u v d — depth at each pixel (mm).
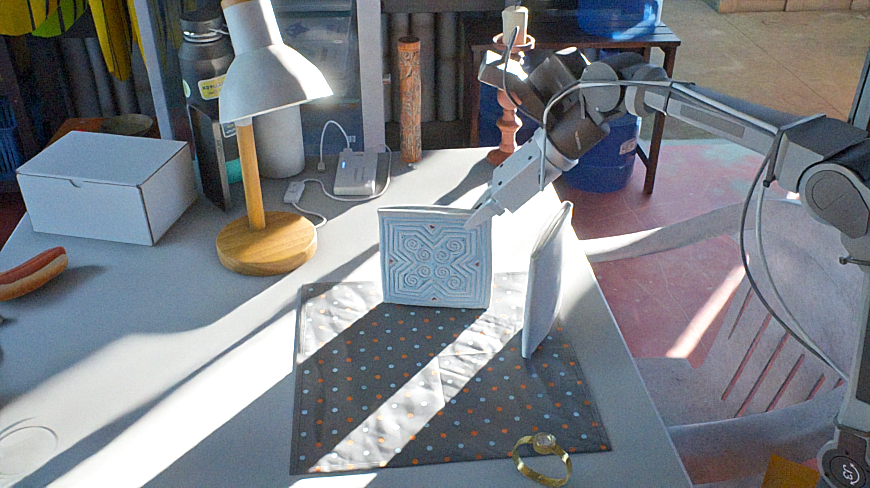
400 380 989
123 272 1189
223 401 959
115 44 1897
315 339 1055
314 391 972
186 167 1321
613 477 861
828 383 1114
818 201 708
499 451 891
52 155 1274
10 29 1891
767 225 1312
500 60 923
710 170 3023
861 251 699
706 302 2323
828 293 1169
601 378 994
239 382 987
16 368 1009
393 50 2841
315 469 869
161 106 1509
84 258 1220
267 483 855
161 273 1186
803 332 826
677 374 1464
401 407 949
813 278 1206
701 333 2203
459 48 2880
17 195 2859
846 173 681
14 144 2622
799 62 4013
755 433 1008
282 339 1057
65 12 2047
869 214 678
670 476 863
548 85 940
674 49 2582
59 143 1311
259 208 1222
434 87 2939
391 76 2966
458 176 1446
